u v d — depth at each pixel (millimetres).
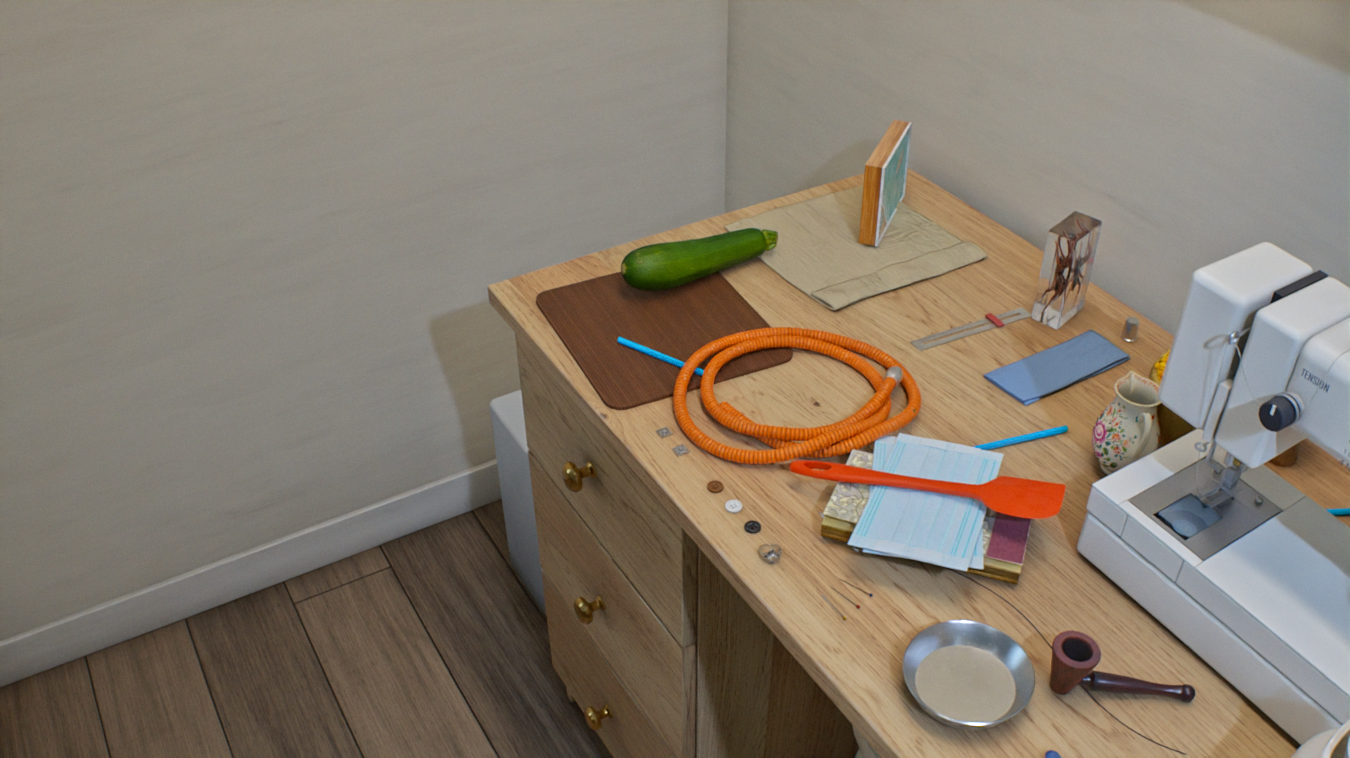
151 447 1717
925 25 1437
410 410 1938
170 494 1779
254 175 1575
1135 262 1263
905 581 948
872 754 1168
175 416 1711
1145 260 1249
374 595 1953
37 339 1529
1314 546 854
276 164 1583
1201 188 1147
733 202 2015
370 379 1862
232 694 1783
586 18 1707
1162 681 856
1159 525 880
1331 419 721
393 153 1668
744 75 1848
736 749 1370
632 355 1196
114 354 1605
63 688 1785
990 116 1392
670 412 1128
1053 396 1139
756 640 1260
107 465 1692
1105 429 1014
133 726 1729
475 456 2066
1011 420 1110
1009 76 1339
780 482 1047
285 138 1569
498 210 1815
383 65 1586
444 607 1931
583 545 1382
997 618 914
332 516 1972
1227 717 826
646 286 1256
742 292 1294
